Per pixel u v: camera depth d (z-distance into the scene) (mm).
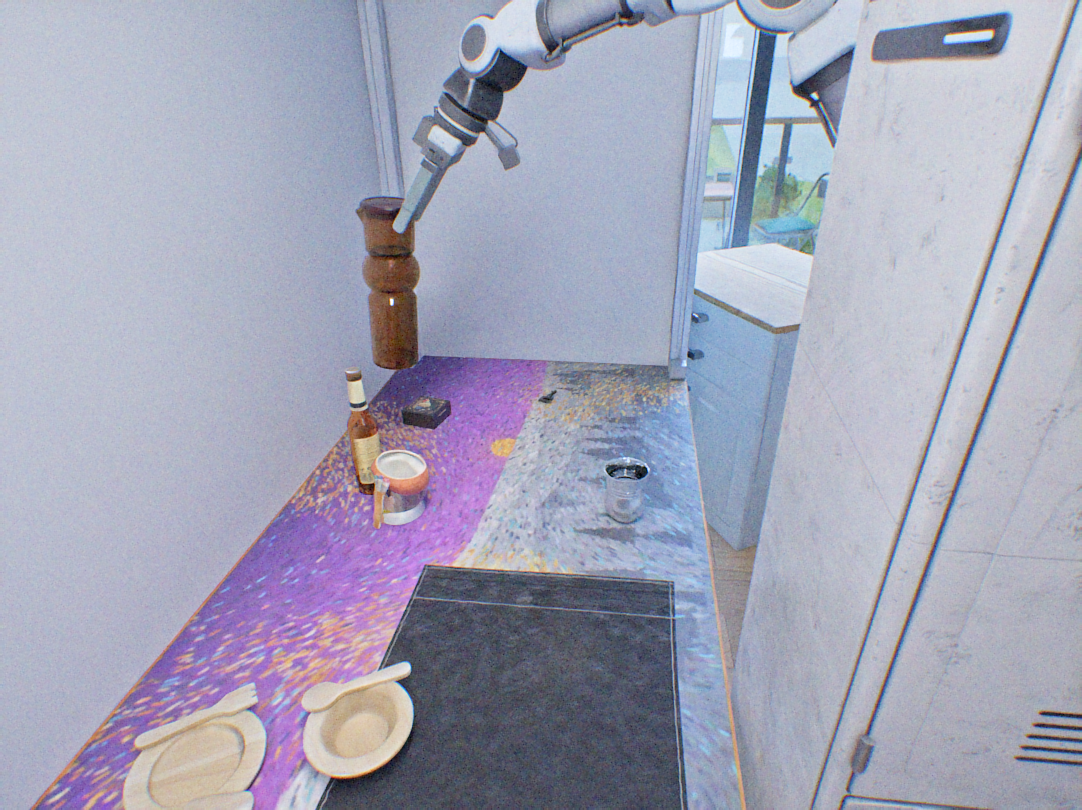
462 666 768
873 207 398
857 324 416
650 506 1045
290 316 1057
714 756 664
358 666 774
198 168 819
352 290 1285
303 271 1090
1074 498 314
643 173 1341
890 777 432
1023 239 265
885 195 382
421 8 1259
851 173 435
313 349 1139
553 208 1404
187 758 670
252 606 866
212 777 651
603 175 1355
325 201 1154
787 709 539
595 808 618
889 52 382
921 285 335
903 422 350
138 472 746
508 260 1476
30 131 594
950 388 310
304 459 1129
